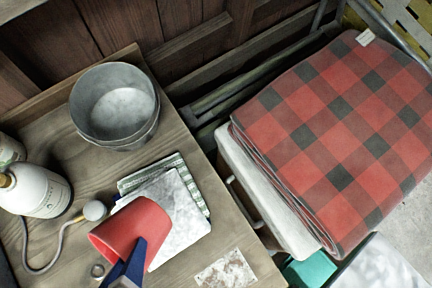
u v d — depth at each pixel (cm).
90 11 71.5
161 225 48.4
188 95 140.4
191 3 89.7
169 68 102.9
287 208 72.2
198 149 74.0
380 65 72.6
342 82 71.1
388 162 65.0
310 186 63.5
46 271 65.3
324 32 104.4
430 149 66.3
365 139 66.6
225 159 83.4
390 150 65.6
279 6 110.0
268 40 112.4
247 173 74.3
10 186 52.2
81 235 67.7
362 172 64.5
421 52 88.3
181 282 65.7
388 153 65.4
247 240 68.5
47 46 72.5
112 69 69.7
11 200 52.9
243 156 75.4
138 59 78.3
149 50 96.7
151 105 76.7
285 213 71.8
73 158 72.5
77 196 70.1
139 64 80.0
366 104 69.4
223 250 67.8
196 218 64.8
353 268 71.1
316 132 66.8
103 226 45.8
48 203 59.7
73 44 76.9
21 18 61.9
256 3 102.8
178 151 73.8
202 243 68.0
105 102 76.5
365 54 73.7
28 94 68.9
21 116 70.5
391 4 87.0
